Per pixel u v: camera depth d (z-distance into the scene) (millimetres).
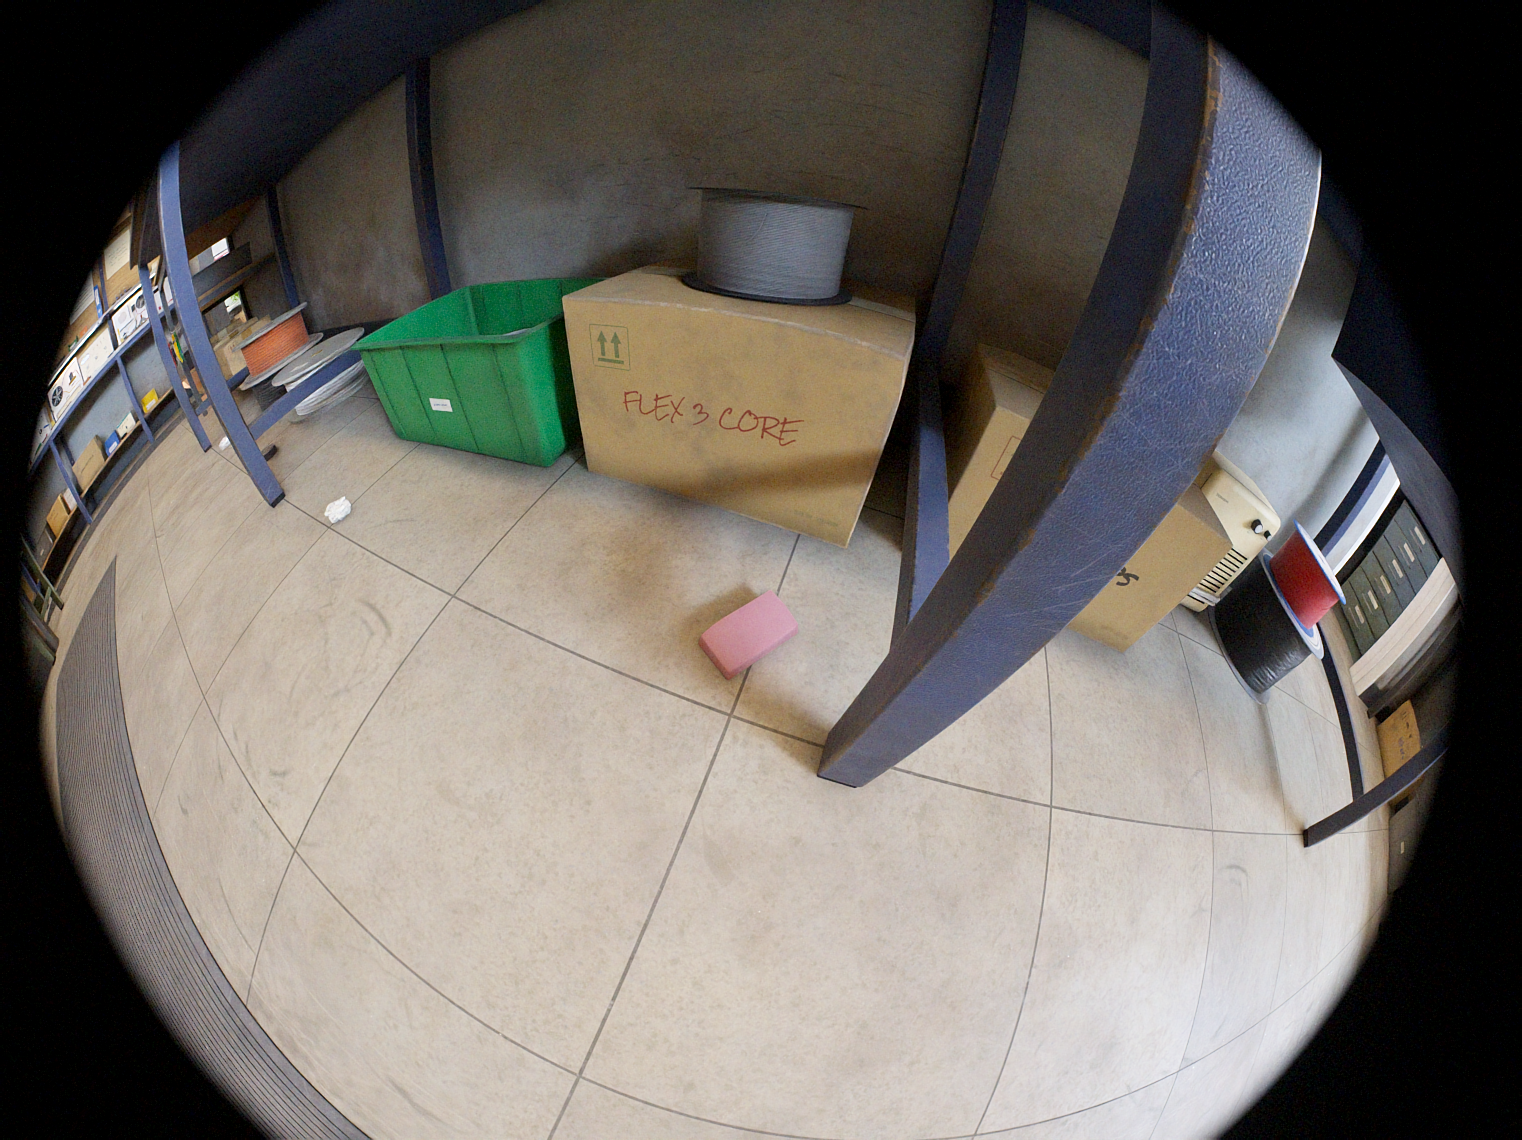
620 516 497
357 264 668
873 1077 172
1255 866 212
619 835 287
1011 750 349
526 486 521
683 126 399
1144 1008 155
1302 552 283
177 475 546
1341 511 247
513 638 383
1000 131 250
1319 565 241
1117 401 69
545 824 284
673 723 349
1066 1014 180
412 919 210
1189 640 457
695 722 352
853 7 185
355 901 202
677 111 378
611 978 217
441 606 395
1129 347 61
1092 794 317
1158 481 76
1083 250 354
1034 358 512
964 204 347
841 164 401
